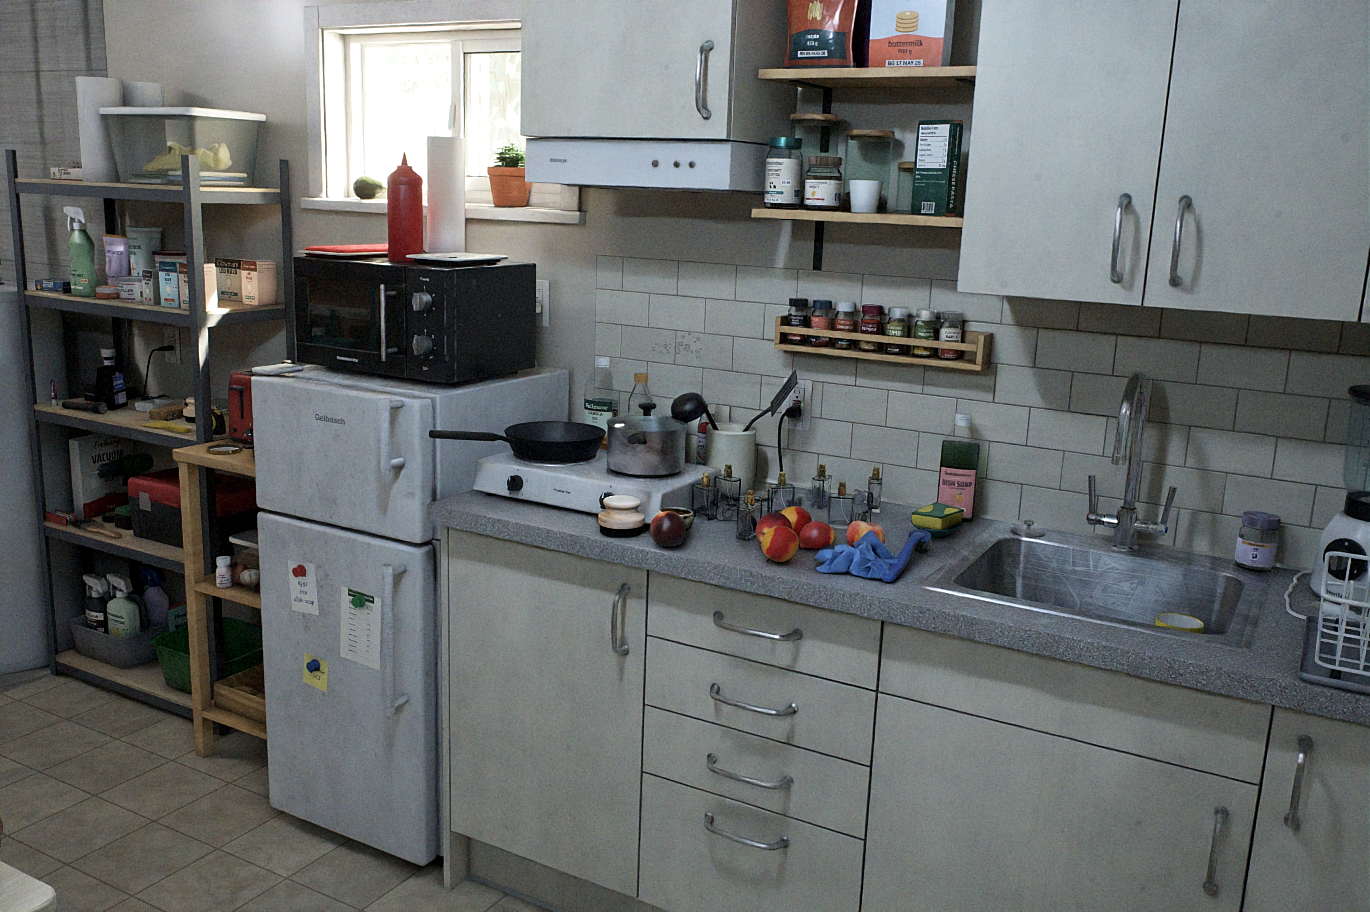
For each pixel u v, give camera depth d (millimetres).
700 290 2749
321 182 3259
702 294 2748
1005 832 1996
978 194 2088
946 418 2514
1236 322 2208
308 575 2707
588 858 2461
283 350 3465
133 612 3645
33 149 3864
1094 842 1923
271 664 2826
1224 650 1809
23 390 3604
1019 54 2014
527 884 2649
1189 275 1944
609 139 2458
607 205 2839
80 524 3559
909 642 2021
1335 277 1843
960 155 2264
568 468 2483
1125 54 1933
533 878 2637
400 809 2695
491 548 2442
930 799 2053
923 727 2036
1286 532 2229
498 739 2526
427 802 2670
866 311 2502
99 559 4080
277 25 3255
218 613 3309
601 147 2470
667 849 2355
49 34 3725
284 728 2844
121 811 2960
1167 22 1895
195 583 3134
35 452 3571
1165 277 1963
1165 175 1936
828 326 2565
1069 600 2330
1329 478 2178
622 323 2869
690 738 2280
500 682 2495
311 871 2736
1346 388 2139
